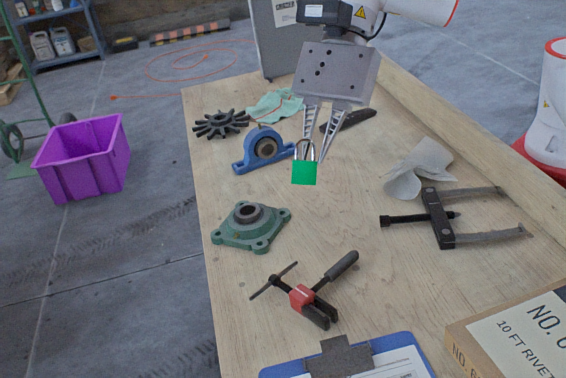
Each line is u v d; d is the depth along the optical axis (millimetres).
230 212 970
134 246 2421
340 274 807
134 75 4599
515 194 901
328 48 753
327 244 894
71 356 1899
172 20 5503
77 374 1821
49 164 2702
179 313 2003
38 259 2454
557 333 621
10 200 2995
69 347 1939
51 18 5223
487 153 961
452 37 4128
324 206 991
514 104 3013
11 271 2404
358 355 674
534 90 3123
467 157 1043
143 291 2145
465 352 624
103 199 2836
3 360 1924
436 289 769
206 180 1147
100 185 2857
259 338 743
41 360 1901
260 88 1566
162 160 3119
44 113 3197
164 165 3060
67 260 2411
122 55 5203
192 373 1753
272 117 1364
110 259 2366
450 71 3564
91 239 2527
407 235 882
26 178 3203
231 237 933
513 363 598
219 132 1330
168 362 1809
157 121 3640
